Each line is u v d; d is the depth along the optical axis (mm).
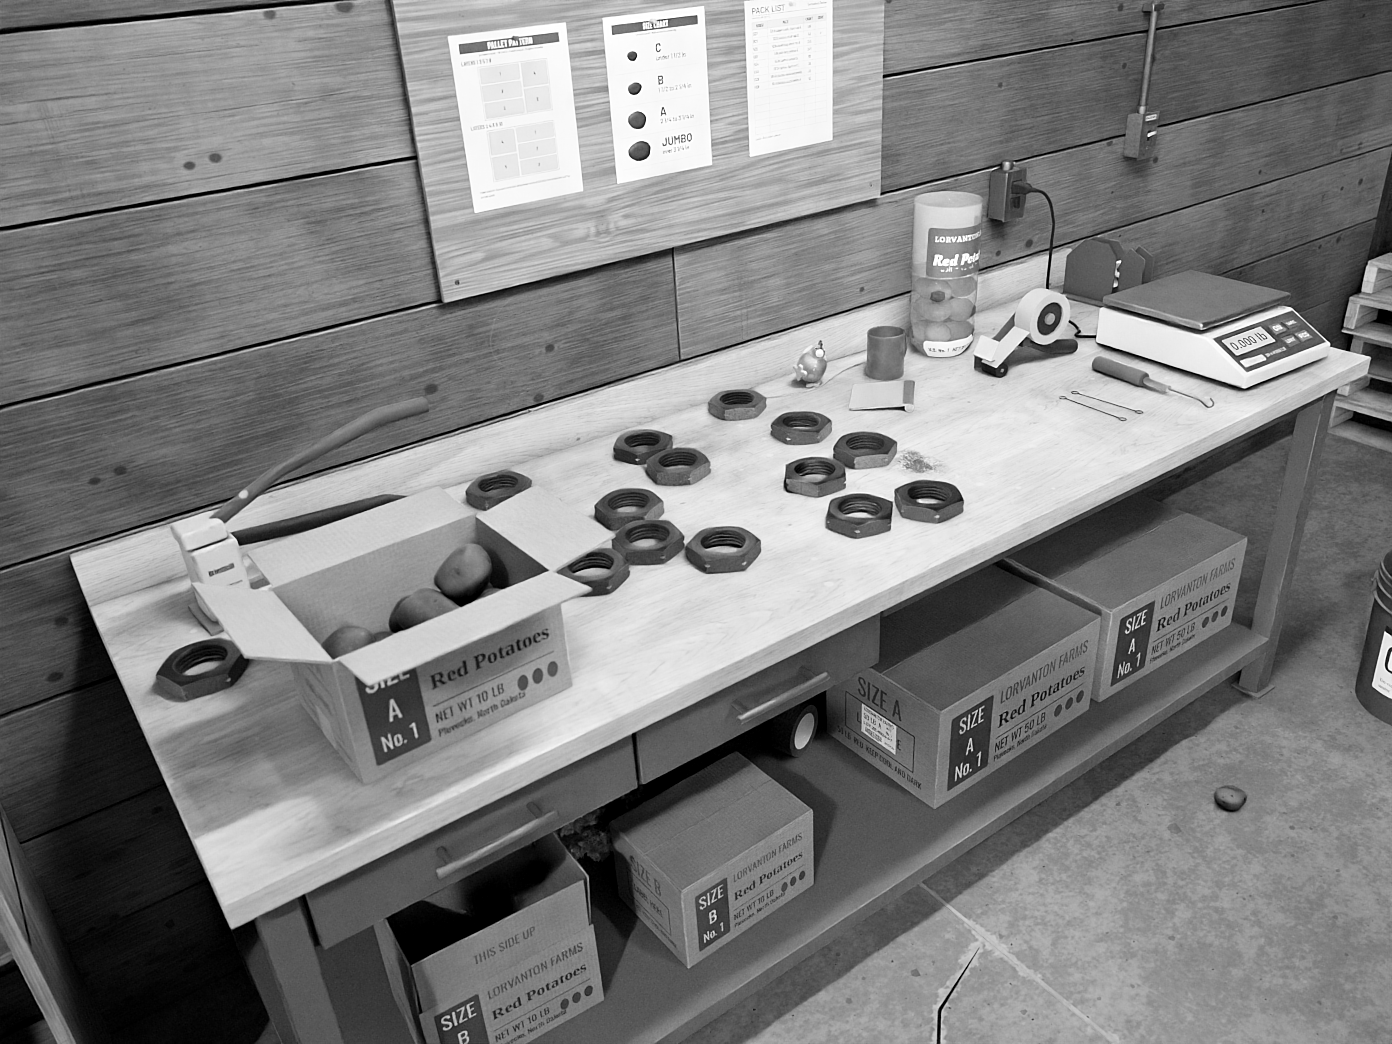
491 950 1722
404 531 1545
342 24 1709
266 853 1278
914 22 2359
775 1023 2053
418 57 1775
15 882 1631
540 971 1804
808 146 2291
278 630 1317
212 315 1755
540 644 1460
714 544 1831
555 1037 1860
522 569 1512
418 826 1331
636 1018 1882
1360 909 2199
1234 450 3867
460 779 1369
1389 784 2494
